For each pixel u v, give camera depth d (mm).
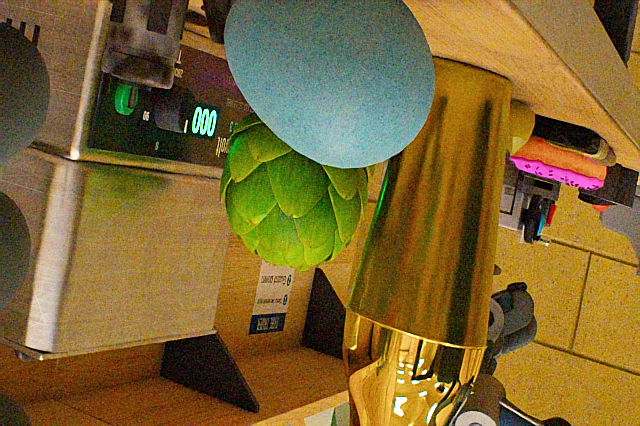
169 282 846
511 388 2937
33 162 706
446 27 494
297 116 387
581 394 2869
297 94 383
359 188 801
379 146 393
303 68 380
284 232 784
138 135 756
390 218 639
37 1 708
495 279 2958
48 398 1270
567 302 2887
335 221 791
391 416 637
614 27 1056
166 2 517
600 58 618
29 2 710
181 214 843
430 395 630
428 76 395
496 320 754
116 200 751
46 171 702
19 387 1210
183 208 844
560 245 2897
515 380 2933
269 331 1865
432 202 627
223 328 1692
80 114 695
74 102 696
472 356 639
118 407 1320
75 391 1324
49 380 1265
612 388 2840
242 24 392
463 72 630
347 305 661
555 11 464
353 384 651
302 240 784
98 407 1296
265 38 385
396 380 629
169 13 519
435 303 625
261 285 1795
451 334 627
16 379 1201
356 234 2190
